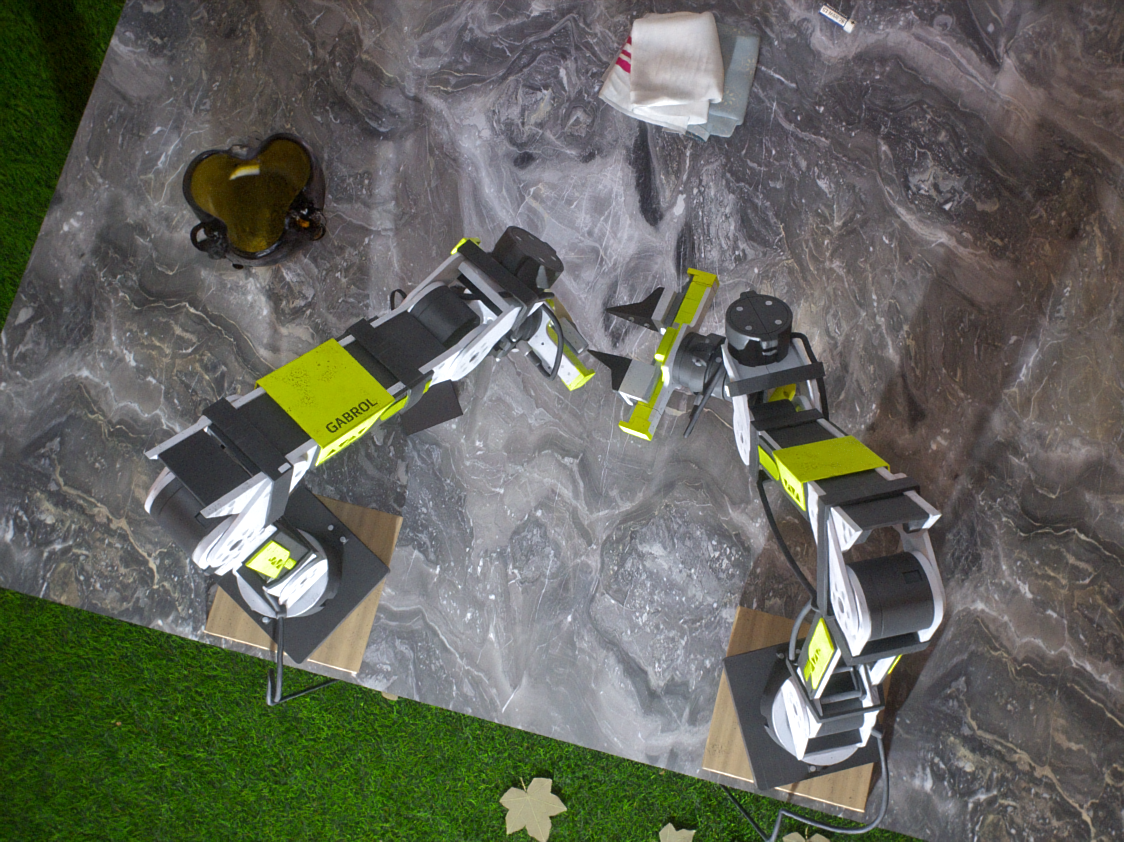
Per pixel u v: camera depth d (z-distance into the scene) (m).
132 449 1.104
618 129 1.168
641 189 1.154
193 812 1.775
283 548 0.786
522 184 1.157
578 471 1.094
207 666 1.821
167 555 1.082
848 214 1.146
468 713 1.049
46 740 1.797
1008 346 1.116
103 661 1.825
